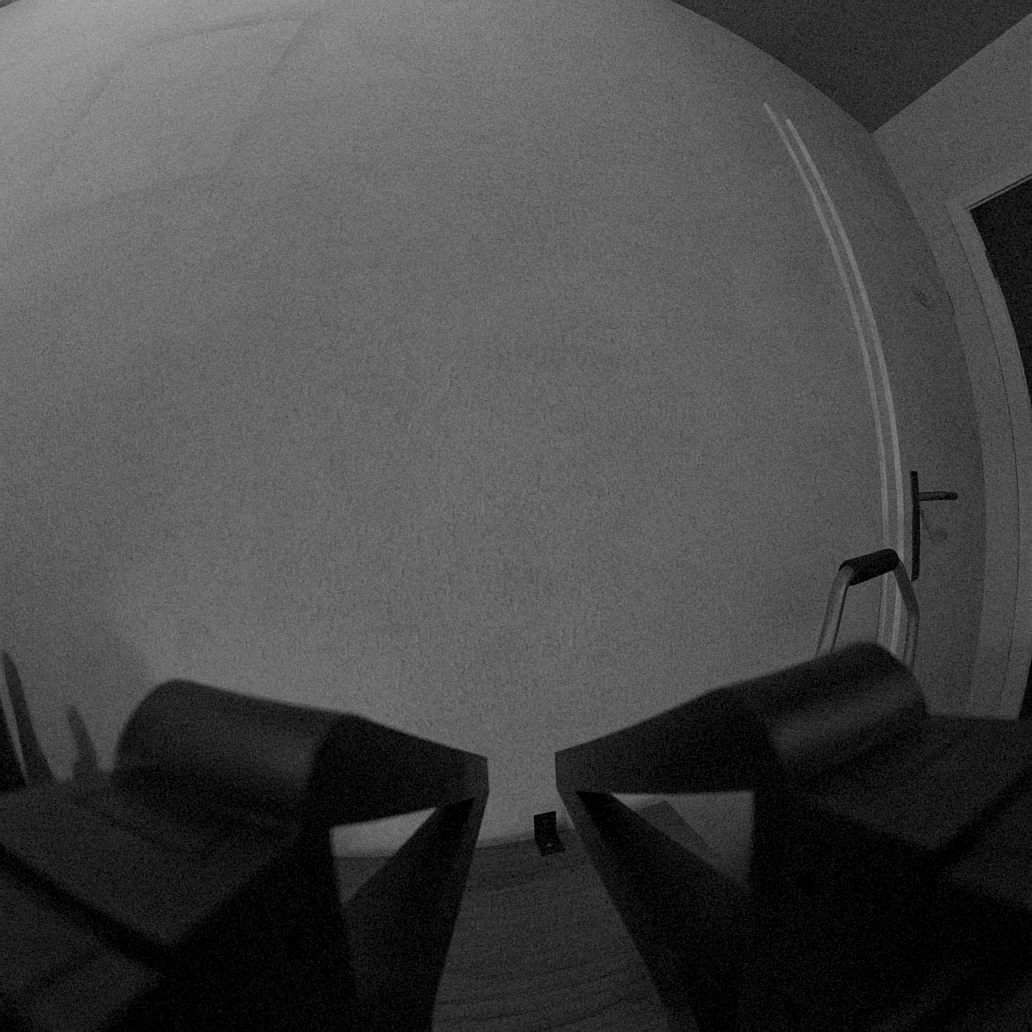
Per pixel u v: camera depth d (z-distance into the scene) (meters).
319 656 0.288
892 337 0.511
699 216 0.419
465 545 0.325
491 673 0.324
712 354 0.402
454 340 0.330
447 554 0.321
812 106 0.624
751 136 0.489
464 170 0.339
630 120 0.407
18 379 0.198
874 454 0.494
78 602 0.221
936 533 0.528
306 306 0.296
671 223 0.404
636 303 0.379
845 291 0.506
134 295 0.245
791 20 0.472
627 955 0.160
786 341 0.442
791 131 0.523
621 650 0.356
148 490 0.252
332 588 0.295
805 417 0.442
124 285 0.240
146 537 0.250
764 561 0.408
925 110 0.532
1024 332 0.509
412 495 0.316
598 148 0.386
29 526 0.204
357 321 0.308
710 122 0.459
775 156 0.503
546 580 0.341
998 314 0.574
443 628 0.317
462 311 0.332
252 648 0.273
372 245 0.313
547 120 0.370
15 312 0.191
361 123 0.309
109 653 0.228
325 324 0.301
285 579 0.285
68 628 0.214
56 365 0.216
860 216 0.538
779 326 0.441
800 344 0.451
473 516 0.327
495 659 0.326
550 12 0.397
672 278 0.395
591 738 0.345
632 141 0.403
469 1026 0.108
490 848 0.292
